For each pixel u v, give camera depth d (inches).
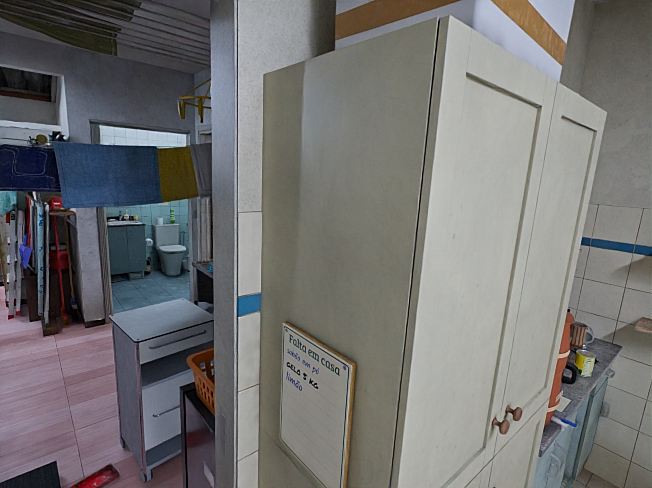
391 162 20.70
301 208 27.80
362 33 27.13
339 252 24.88
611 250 79.67
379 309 22.48
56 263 153.31
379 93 20.91
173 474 79.73
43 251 148.78
